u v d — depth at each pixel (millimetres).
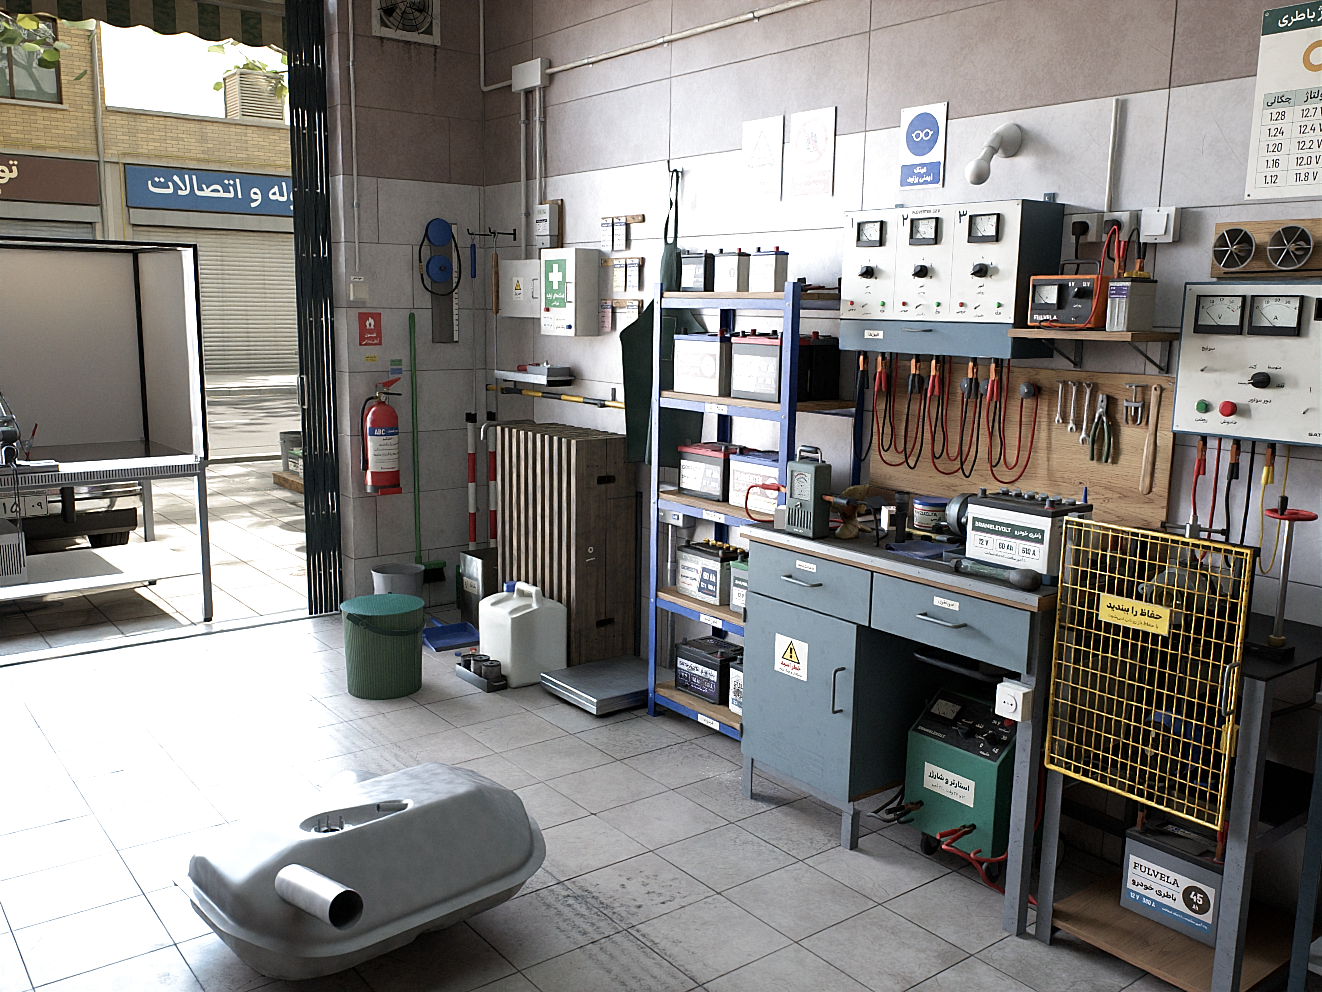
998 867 2994
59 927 2727
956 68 3280
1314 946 2361
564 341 5033
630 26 4455
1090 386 3021
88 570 5283
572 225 4899
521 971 2577
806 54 3736
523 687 4472
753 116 3959
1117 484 2985
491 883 2549
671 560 4457
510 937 2714
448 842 2534
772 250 3946
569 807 3416
